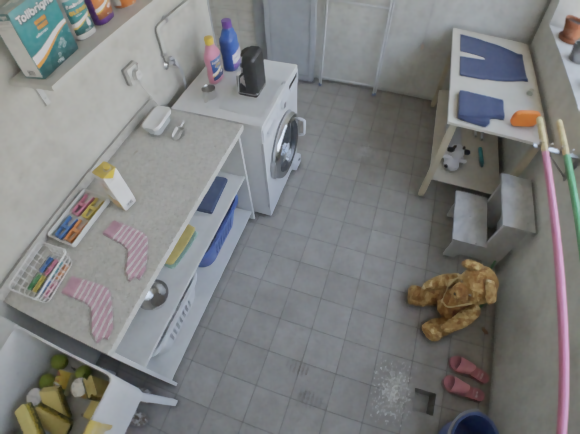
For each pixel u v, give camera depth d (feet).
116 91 5.131
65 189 4.693
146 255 4.342
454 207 7.156
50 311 3.957
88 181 5.029
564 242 4.859
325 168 8.908
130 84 5.287
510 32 7.921
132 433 5.636
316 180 8.691
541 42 7.215
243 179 6.771
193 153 5.352
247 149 6.382
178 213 4.714
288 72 6.647
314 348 6.405
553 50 6.510
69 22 3.585
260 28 10.166
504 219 5.938
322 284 7.116
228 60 6.508
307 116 10.069
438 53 9.085
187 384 6.104
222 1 9.923
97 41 3.762
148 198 4.879
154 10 5.368
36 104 3.884
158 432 5.649
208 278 6.921
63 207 4.685
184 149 5.408
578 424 3.345
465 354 6.210
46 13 3.152
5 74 3.386
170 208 4.766
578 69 5.860
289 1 9.024
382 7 8.492
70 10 3.479
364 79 10.558
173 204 4.804
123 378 6.170
